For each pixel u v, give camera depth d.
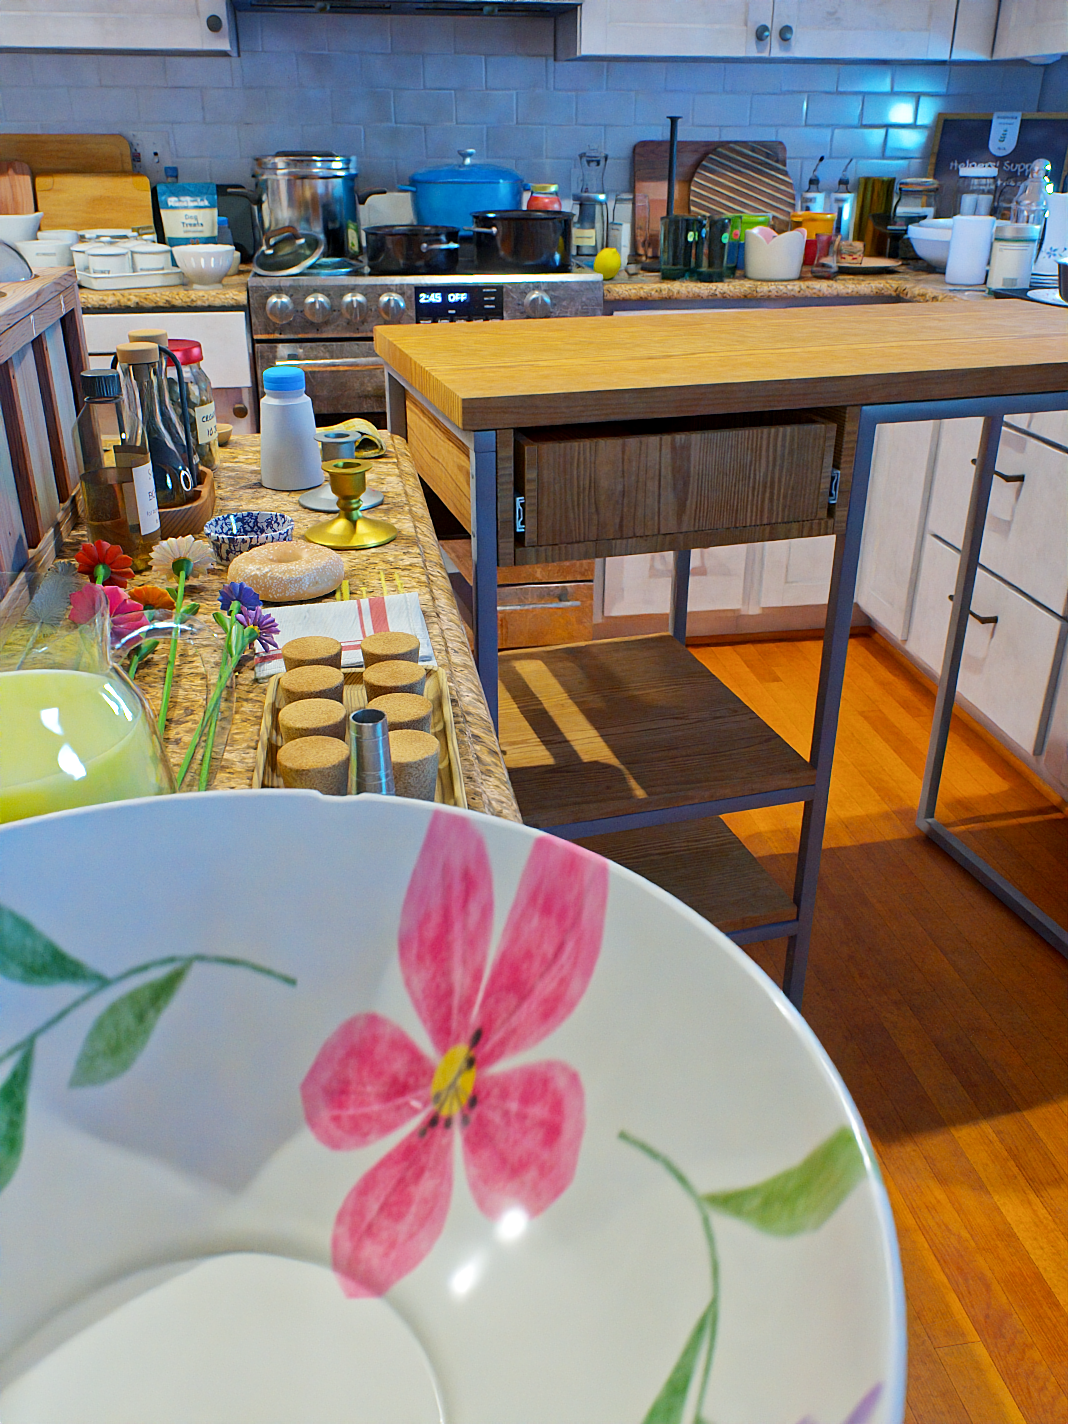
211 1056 0.393
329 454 1.099
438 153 3.056
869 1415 0.214
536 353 1.462
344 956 0.399
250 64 2.903
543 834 0.379
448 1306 0.341
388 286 2.554
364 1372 0.332
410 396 1.655
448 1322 0.337
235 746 0.687
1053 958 1.987
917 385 1.378
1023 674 2.365
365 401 2.651
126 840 0.397
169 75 2.886
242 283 2.650
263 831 0.404
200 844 0.403
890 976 1.942
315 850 0.405
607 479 1.310
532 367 1.378
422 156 3.054
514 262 2.640
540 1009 0.372
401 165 3.054
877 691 2.918
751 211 3.151
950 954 1.995
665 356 1.446
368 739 0.463
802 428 1.354
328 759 0.577
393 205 3.091
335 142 3.006
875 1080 1.731
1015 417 2.331
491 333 1.598
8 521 0.882
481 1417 0.312
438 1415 0.321
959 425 2.541
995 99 3.223
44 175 2.884
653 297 2.674
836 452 1.396
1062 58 3.129
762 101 3.129
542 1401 0.306
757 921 1.666
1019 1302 1.407
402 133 3.023
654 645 1.950
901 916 2.090
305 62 2.920
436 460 1.549
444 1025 0.385
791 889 2.162
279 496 1.146
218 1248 0.367
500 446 1.261
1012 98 3.229
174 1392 0.327
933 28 2.827
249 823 0.404
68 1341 0.340
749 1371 0.264
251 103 2.940
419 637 0.818
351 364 2.549
